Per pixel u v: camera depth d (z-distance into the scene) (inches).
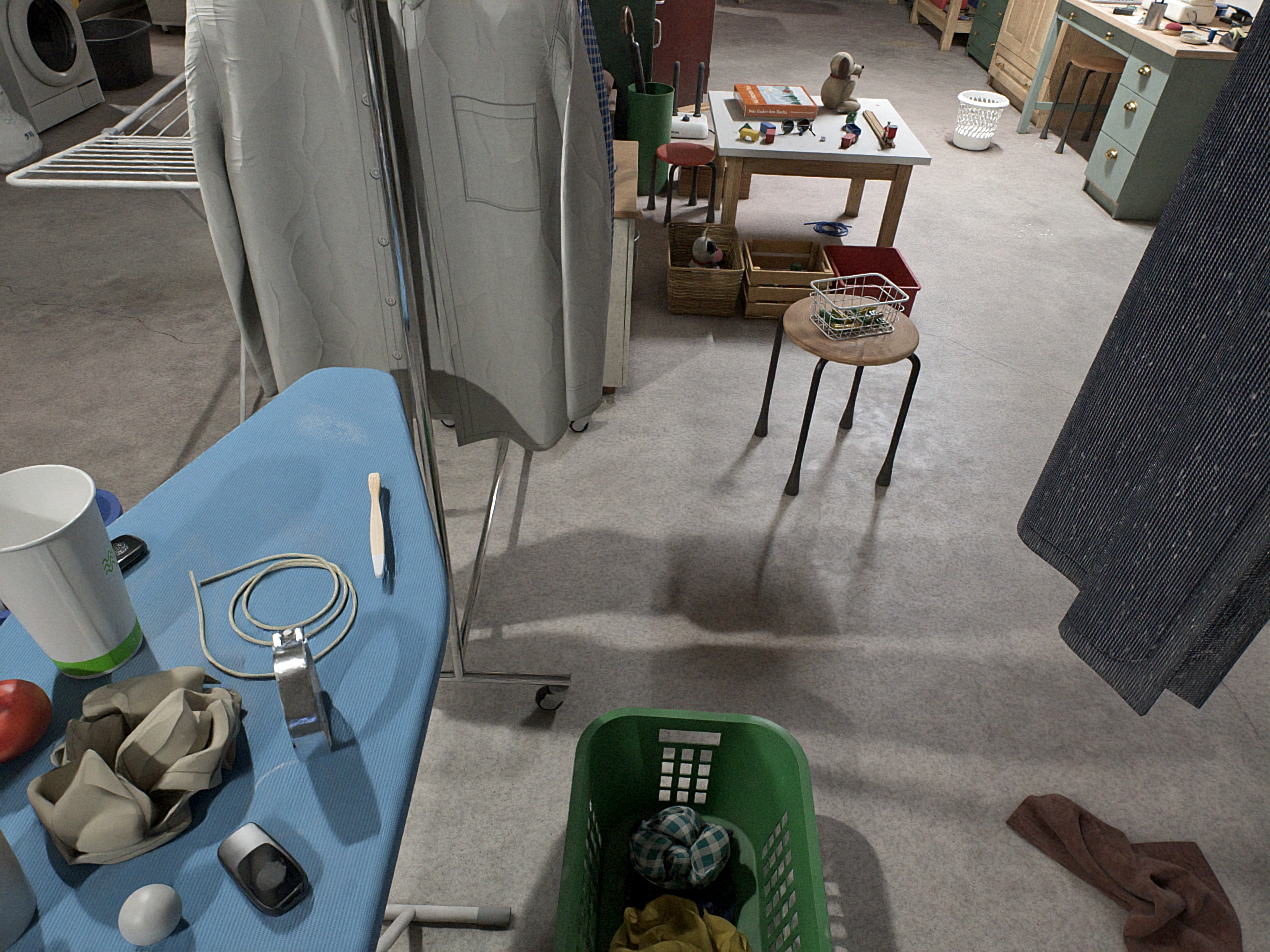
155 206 146.52
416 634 31.55
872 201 162.80
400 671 30.22
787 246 128.30
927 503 93.69
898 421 90.52
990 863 62.20
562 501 91.31
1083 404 26.72
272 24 40.41
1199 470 21.55
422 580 33.67
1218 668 24.02
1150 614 23.79
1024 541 30.24
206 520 35.79
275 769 27.07
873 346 84.71
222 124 43.51
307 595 32.80
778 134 129.43
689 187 159.47
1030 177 177.15
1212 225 21.88
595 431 101.39
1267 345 19.40
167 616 31.70
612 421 103.12
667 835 58.42
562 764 66.94
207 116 42.40
